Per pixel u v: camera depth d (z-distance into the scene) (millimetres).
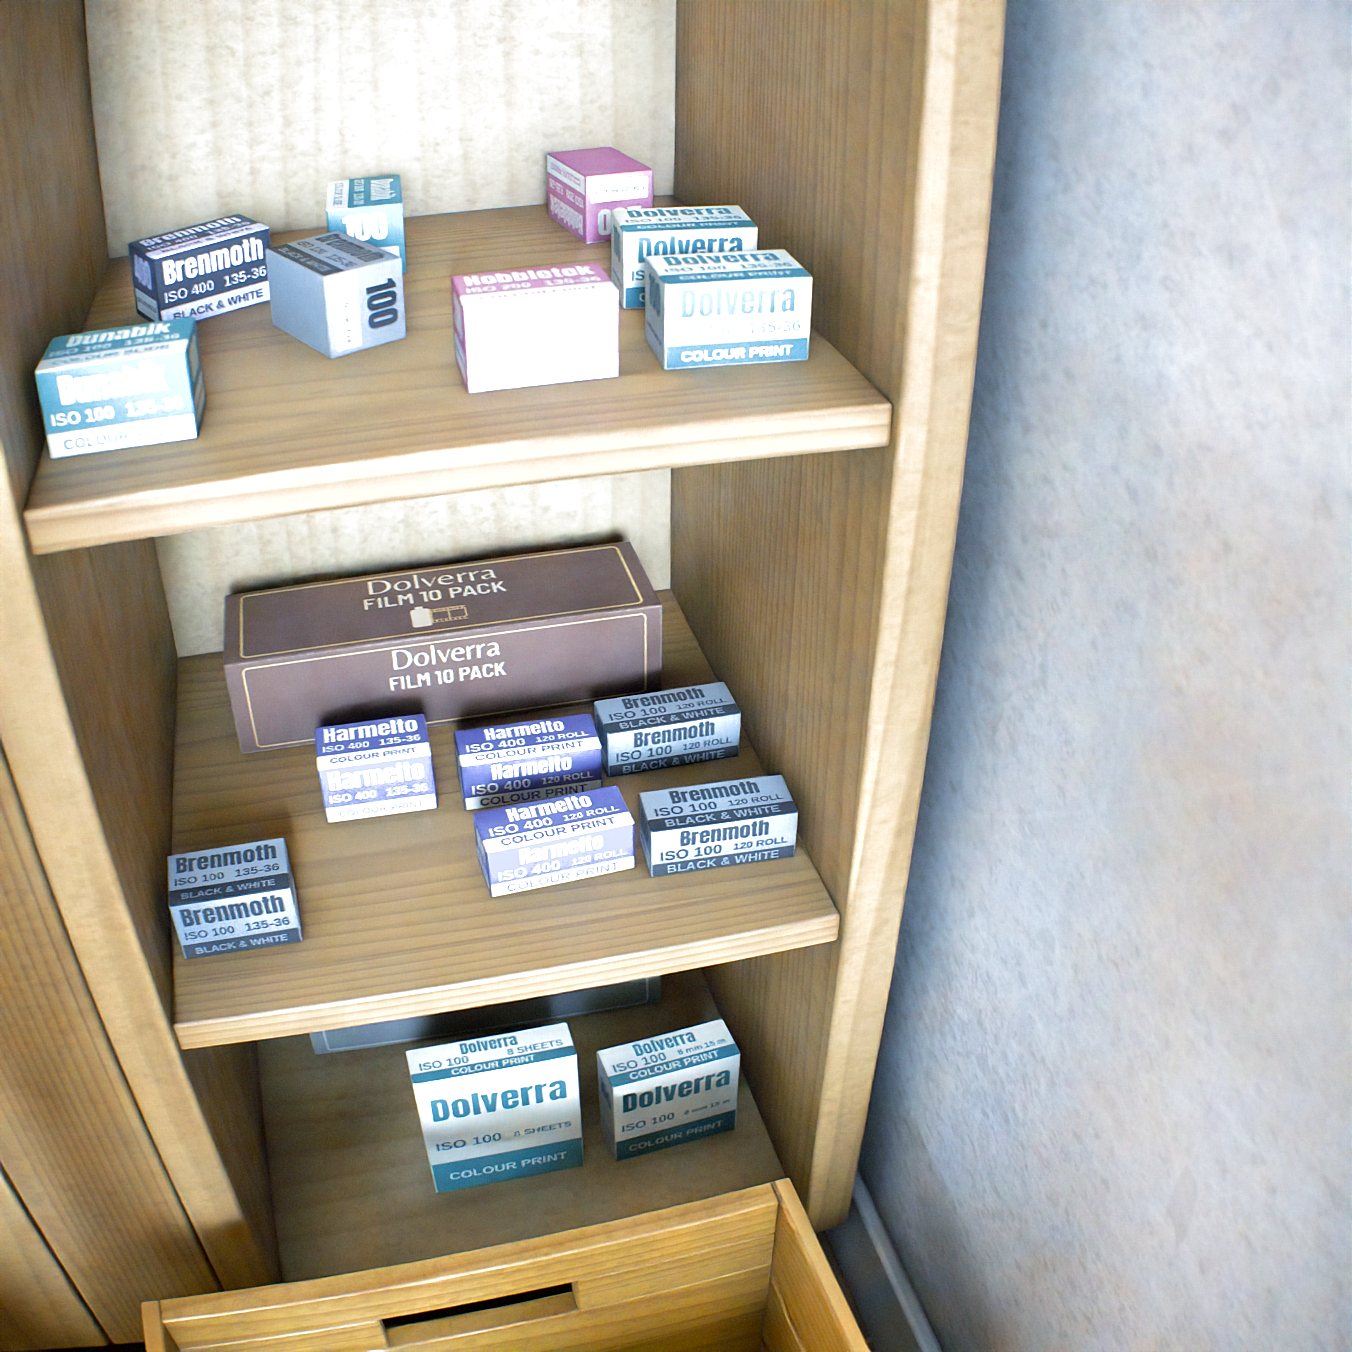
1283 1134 400
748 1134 855
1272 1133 406
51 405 460
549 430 485
